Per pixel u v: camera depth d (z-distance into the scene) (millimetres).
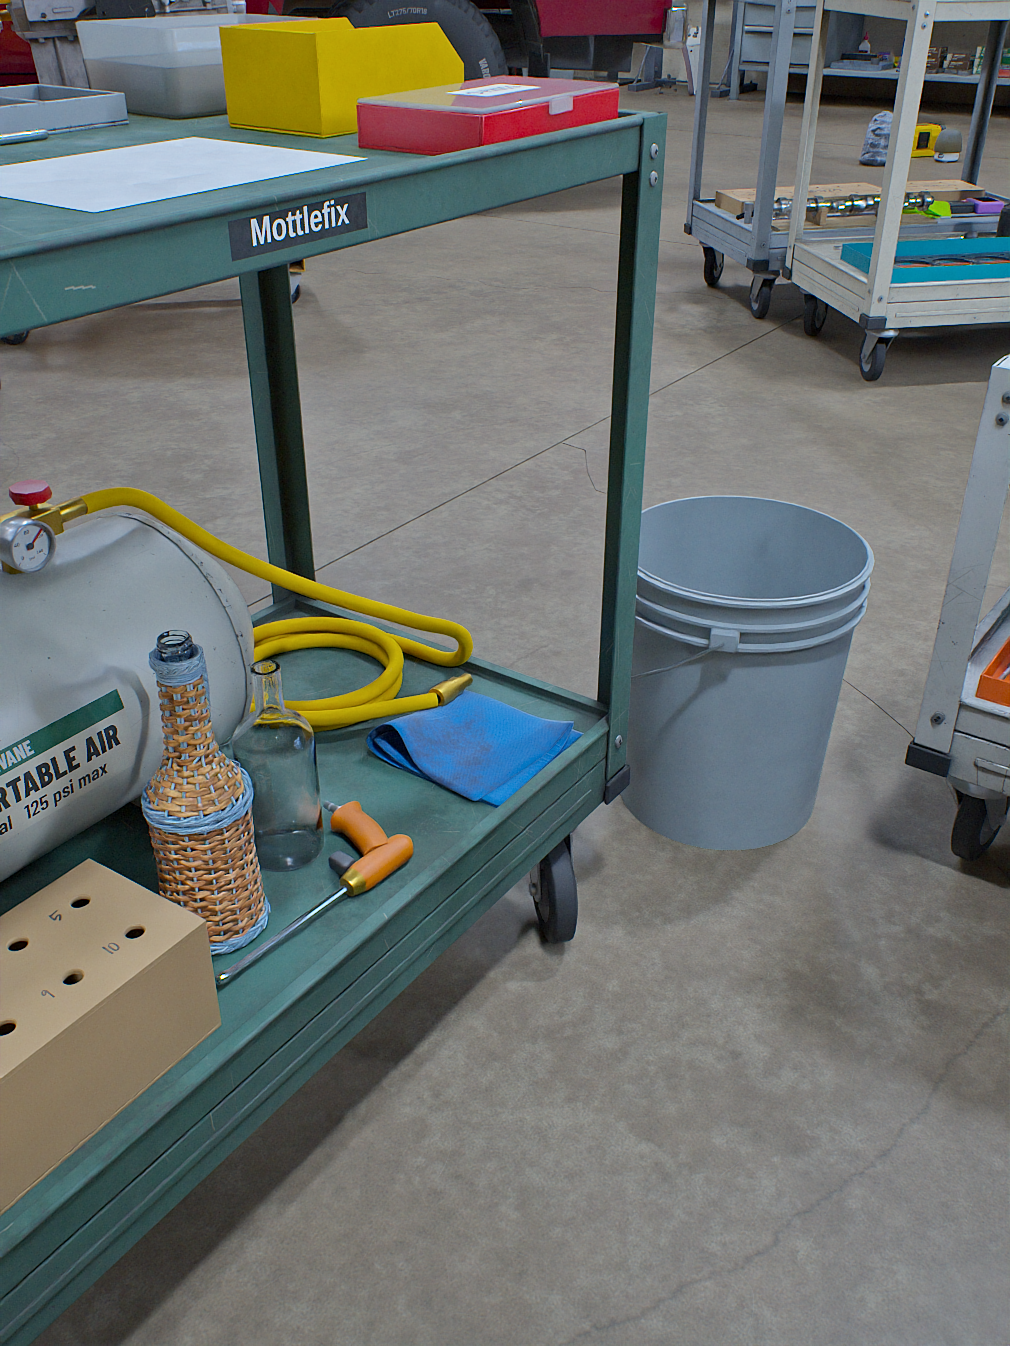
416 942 1139
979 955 1417
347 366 3326
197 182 824
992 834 1590
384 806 1237
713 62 9197
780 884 1520
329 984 1039
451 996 1358
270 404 1475
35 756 992
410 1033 1312
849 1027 1323
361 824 1170
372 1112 1225
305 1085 1253
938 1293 1068
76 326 3638
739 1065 1278
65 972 887
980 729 1396
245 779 1029
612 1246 1102
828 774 1720
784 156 6440
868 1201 1143
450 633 1395
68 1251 865
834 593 1395
